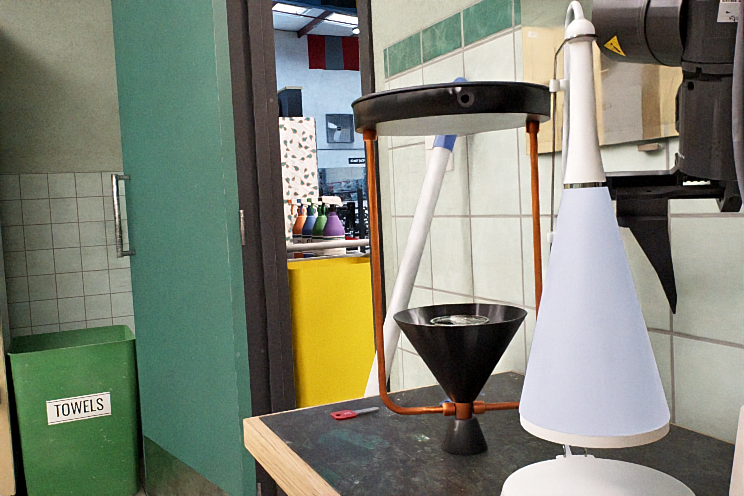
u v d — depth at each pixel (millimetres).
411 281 863
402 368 1133
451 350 548
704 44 378
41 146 2952
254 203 2003
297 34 21252
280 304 2047
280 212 2037
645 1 405
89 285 3050
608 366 387
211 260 2060
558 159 756
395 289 865
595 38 405
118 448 2693
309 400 2329
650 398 390
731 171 392
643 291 661
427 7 983
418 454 585
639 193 419
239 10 1965
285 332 2056
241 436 2002
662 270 435
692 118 399
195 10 2012
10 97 2896
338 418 686
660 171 433
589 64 405
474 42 882
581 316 394
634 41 425
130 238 2631
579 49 405
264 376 2034
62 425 2601
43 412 2570
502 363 878
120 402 2684
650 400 390
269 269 2014
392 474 545
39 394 2559
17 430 2923
